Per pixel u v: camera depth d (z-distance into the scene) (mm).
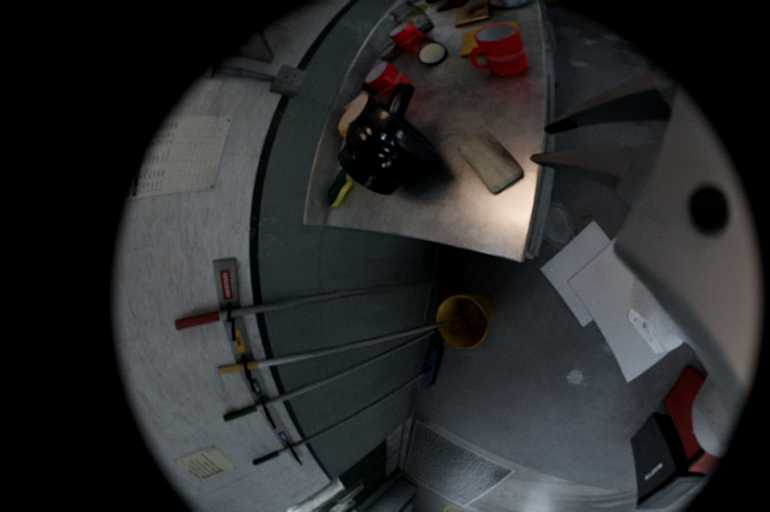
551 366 1063
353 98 374
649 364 267
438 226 331
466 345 1074
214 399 289
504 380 1258
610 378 842
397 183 275
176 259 166
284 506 496
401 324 1160
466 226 304
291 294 527
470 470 1622
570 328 971
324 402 768
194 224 191
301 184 424
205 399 256
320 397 740
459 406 1518
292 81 188
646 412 662
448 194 308
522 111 201
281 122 267
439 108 272
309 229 512
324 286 636
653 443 458
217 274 284
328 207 521
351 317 800
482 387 1364
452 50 203
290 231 457
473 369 1379
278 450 509
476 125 249
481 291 1244
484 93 219
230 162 212
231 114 132
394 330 1116
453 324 1229
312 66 204
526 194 242
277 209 394
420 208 343
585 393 944
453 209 310
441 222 326
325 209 513
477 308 1217
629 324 299
